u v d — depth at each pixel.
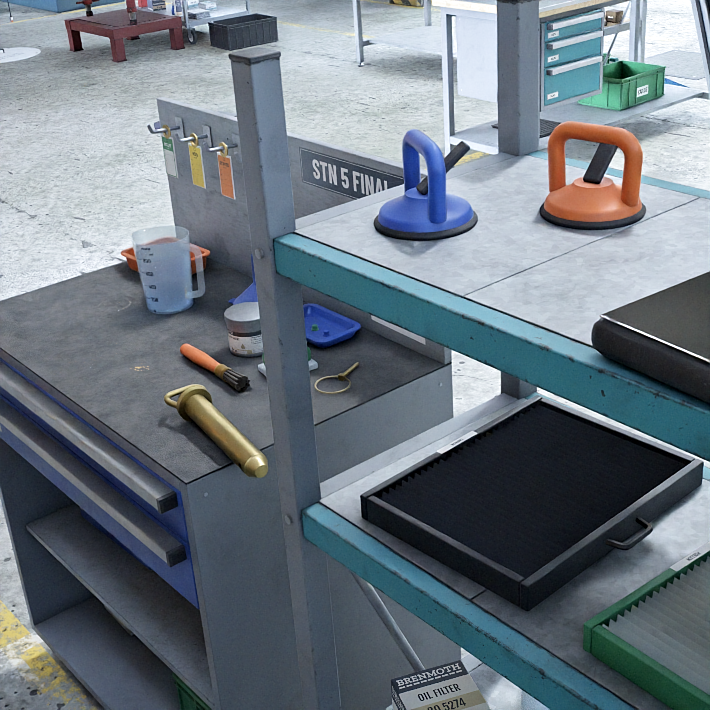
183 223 2.566
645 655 1.118
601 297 1.080
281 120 1.247
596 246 1.199
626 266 1.144
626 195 1.246
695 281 1.005
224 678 1.874
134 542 1.951
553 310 1.061
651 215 1.272
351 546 1.380
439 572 1.316
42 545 2.616
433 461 1.472
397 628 1.678
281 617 1.917
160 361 2.073
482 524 1.347
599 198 1.253
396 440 1.965
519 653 1.186
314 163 2.091
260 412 1.875
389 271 1.176
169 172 2.459
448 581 1.300
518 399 1.677
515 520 1.353
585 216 1.244
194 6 10.070
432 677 1.560
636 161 1.225
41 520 2.579
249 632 1.878
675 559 1.309
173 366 2.050
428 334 1.120
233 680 1.889
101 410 1.917
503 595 1.261
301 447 1.420
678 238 1.204
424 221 1.247
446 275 1.154
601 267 1.146
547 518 1.345
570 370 0.980
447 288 1.124
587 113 6.131
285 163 1.269
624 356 0.933
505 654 1.200
